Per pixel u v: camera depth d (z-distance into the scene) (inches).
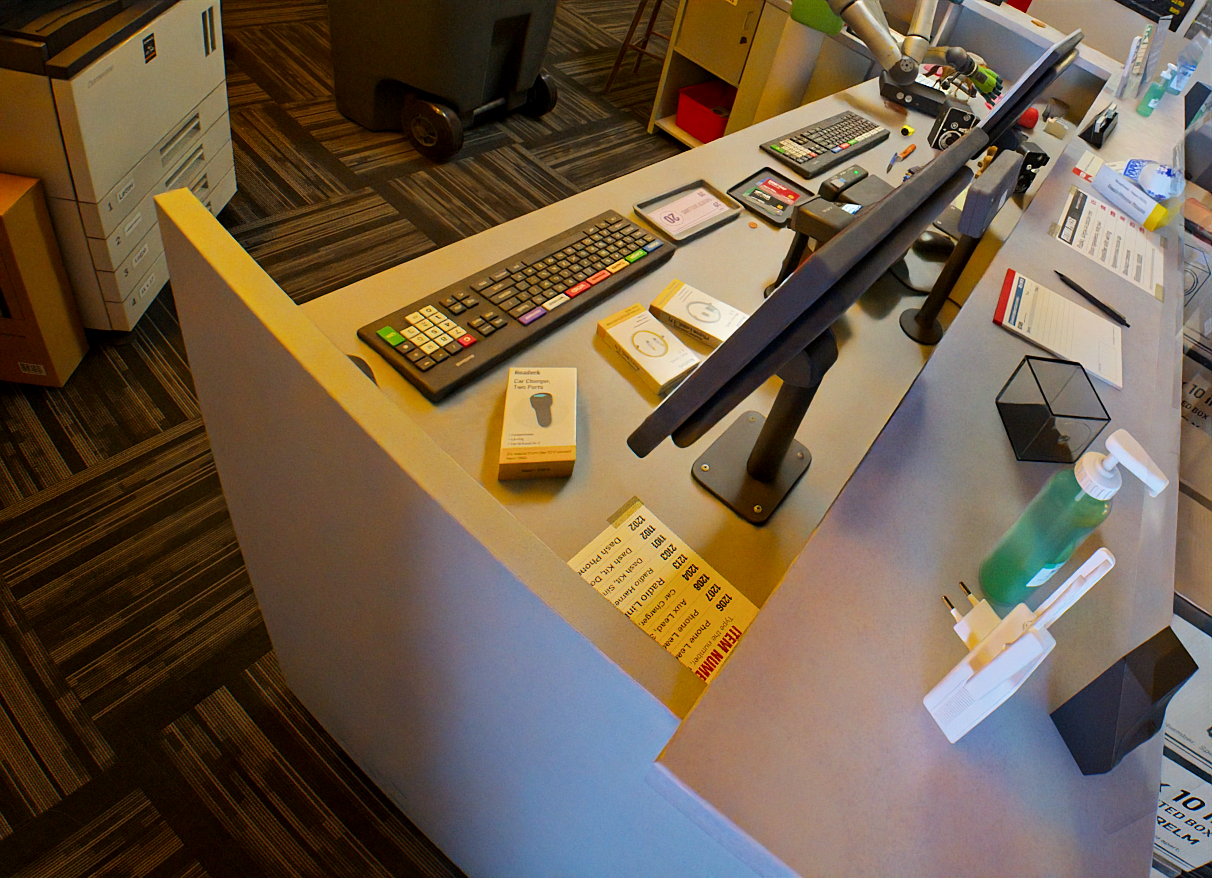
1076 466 18.75
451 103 93.69
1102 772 16.21
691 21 114.09
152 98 53.66
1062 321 35.75
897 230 23.67
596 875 24.04
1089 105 112.38
